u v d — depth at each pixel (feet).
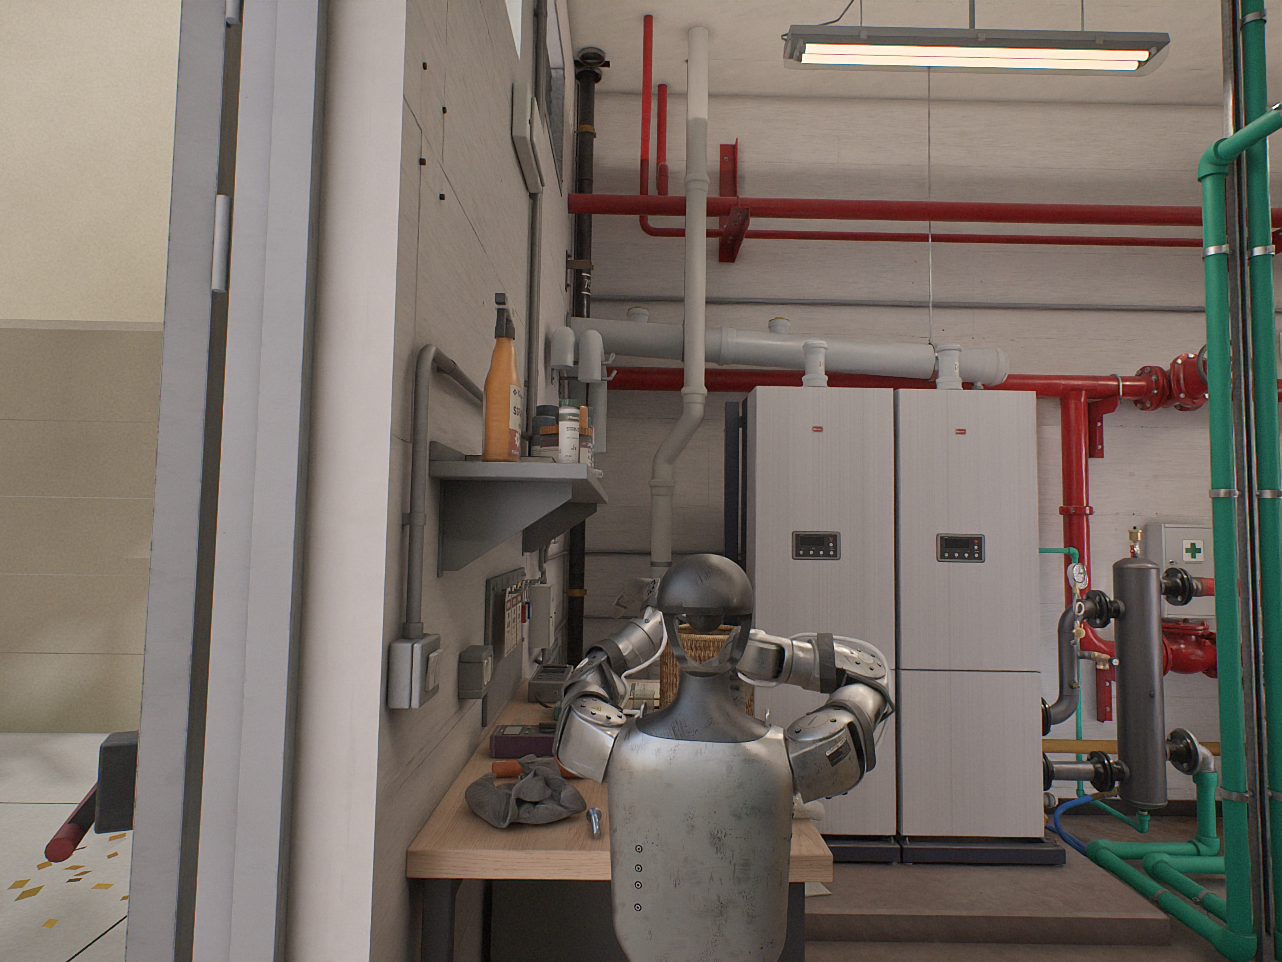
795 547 10.329
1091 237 13.087
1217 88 13.242
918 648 10.271
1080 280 13.534
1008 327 13.461
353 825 3.219
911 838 10.886
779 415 10.455
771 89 13.450
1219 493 8.528
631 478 13.196
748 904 2.794
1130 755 10.846
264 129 3.339
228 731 3.168
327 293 3.368
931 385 12.726
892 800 10.134
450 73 4.304
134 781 3.270
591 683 3.548
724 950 2.806
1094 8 11.284
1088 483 12.700
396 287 3.401
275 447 3.209
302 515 3.261
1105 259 13.566
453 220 4.431
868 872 9.772
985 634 10.296
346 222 3.390
